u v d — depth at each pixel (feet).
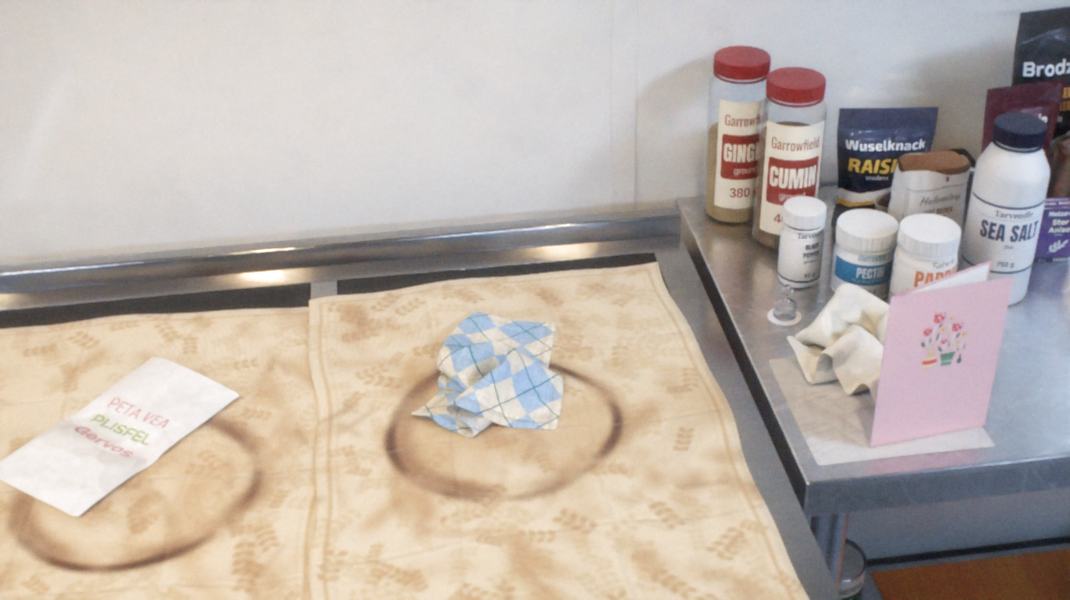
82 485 4.228
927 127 5.316
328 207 5.672
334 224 5.719
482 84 5.460
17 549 4.036
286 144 5.492
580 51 5.437
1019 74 5.388
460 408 4.527
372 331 4.994
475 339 4.868
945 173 5.065
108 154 5.414
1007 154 4.741
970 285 4.081
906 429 4.339
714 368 4.744
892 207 5.218
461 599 3.817
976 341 4.211
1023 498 7.135
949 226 4.809
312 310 5.112
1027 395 4.563
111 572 3.943
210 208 5.603
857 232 4.946
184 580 3.909
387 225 5.754
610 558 3.943
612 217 5.515
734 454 4.330
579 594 3.822
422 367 4.790
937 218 4.860
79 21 5.106
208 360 4.861
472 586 3.860
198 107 5.356
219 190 5.564
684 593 3.814
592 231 5.501
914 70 5.676
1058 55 5.360
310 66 5.324
